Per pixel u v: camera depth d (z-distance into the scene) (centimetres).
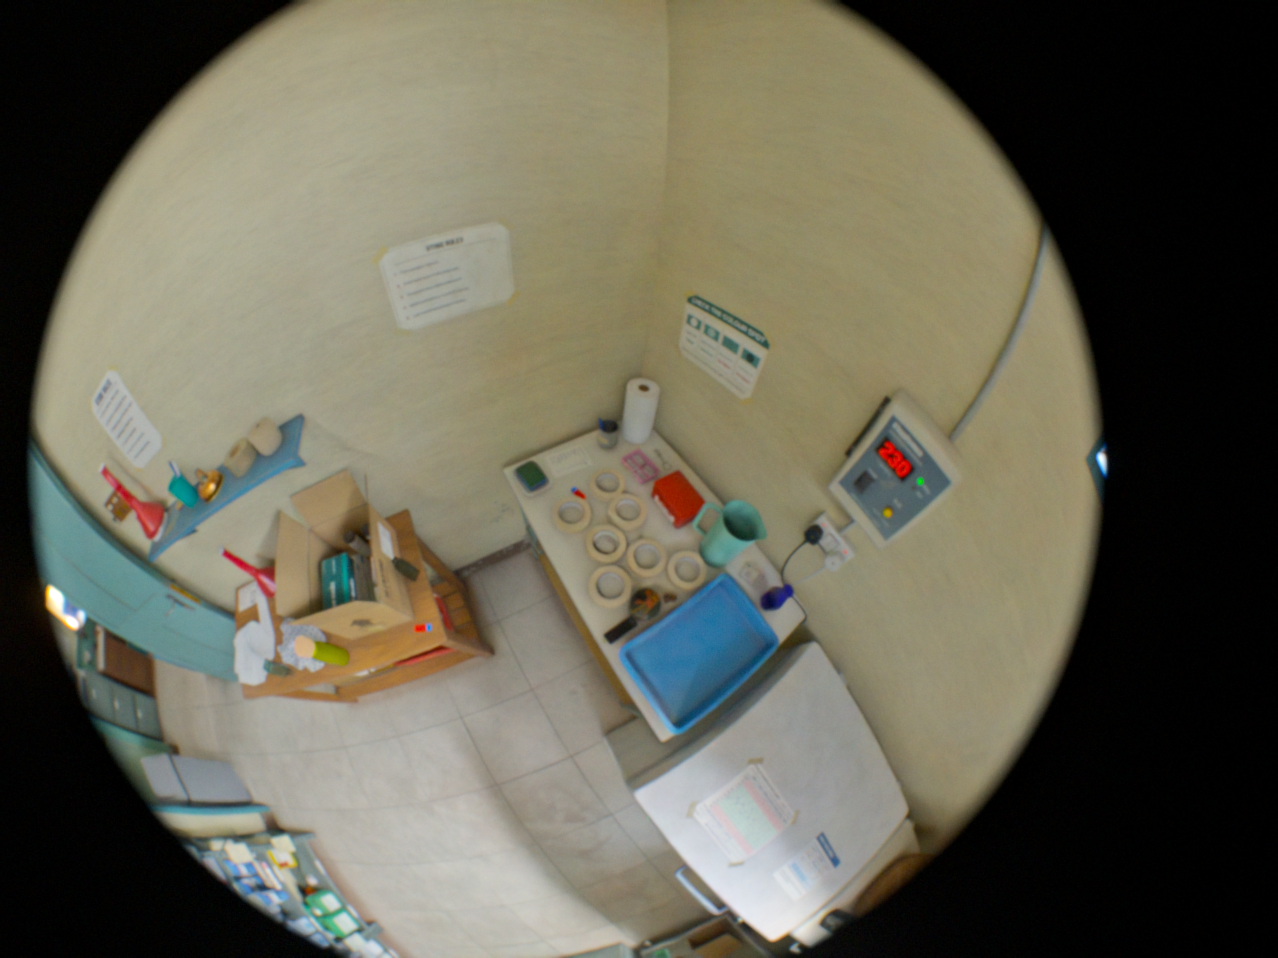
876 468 38.8
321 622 57.9
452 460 101.4
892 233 22.0
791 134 25.2
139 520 27.4
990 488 18.0
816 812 26.6
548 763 103.1
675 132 46.2
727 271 62.1
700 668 67.3
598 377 107.5
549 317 81.1
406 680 114.5
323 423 66.7
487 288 66.4
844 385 47.5
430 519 116.7
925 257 18.4
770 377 65.8
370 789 80.8
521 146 42.8
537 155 45.8
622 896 44.0
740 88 23.9
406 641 75.0
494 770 99.6
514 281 68.5
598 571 84.8
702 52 20.4
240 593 75.6
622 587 83.9
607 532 93.4
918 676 31.8
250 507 65.6
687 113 39.1
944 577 29.3
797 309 50.5
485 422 97.3
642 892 44.7
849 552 54.5
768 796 36.0
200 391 37.7
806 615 71.9
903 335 30.3
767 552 87.6
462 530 132.7
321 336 52.5
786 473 71.7
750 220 48.1
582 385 106.6
